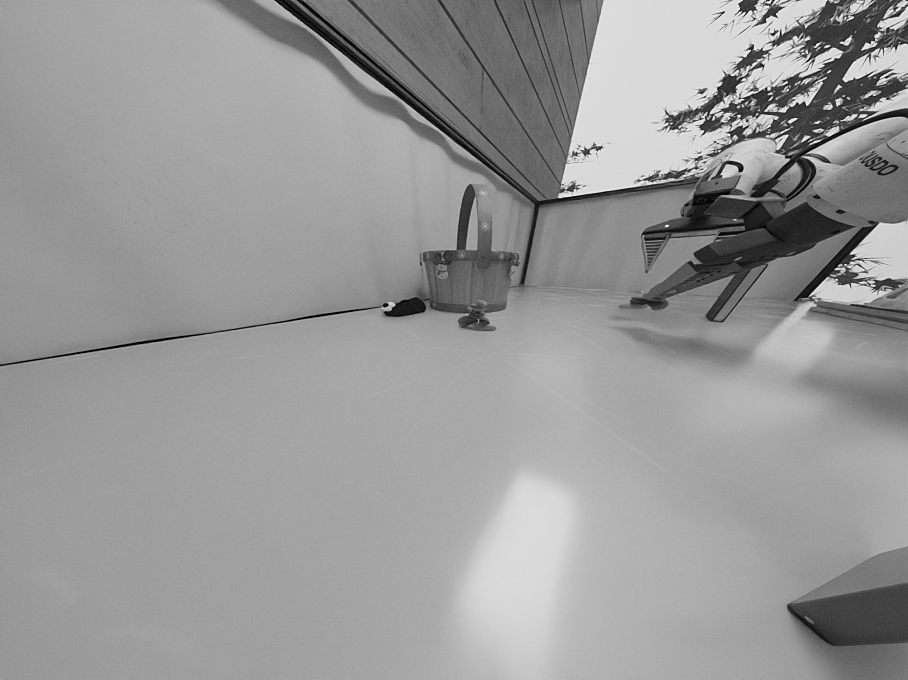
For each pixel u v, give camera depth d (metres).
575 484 0.113
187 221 0.306
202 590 0.075
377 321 0.450
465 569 0.081
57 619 0.068
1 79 0.198
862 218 0.180
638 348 0.314
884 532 0.094
